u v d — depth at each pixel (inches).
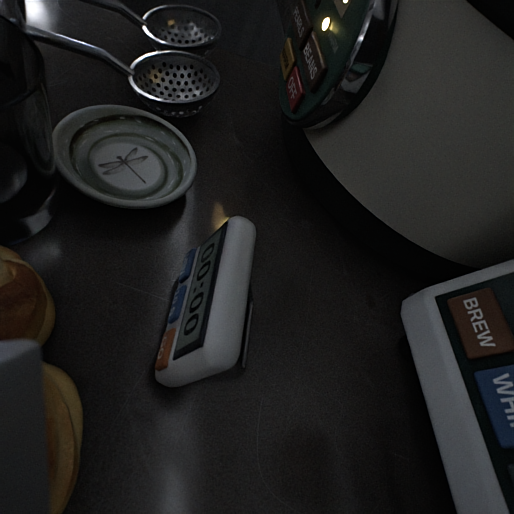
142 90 12.05
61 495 5.49
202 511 6.92
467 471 6.93
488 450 6.68
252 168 12.52
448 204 9.34
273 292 10.16
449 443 7.38
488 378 6.96
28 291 6.27
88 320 7.93
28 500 2.54
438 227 9.98
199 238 10.16
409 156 9.06
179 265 9.48
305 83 10.29
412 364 10.70
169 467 7.09
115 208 9.65
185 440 7.43
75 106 10.97
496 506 6.36
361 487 8.28
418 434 9.55
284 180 12.83
